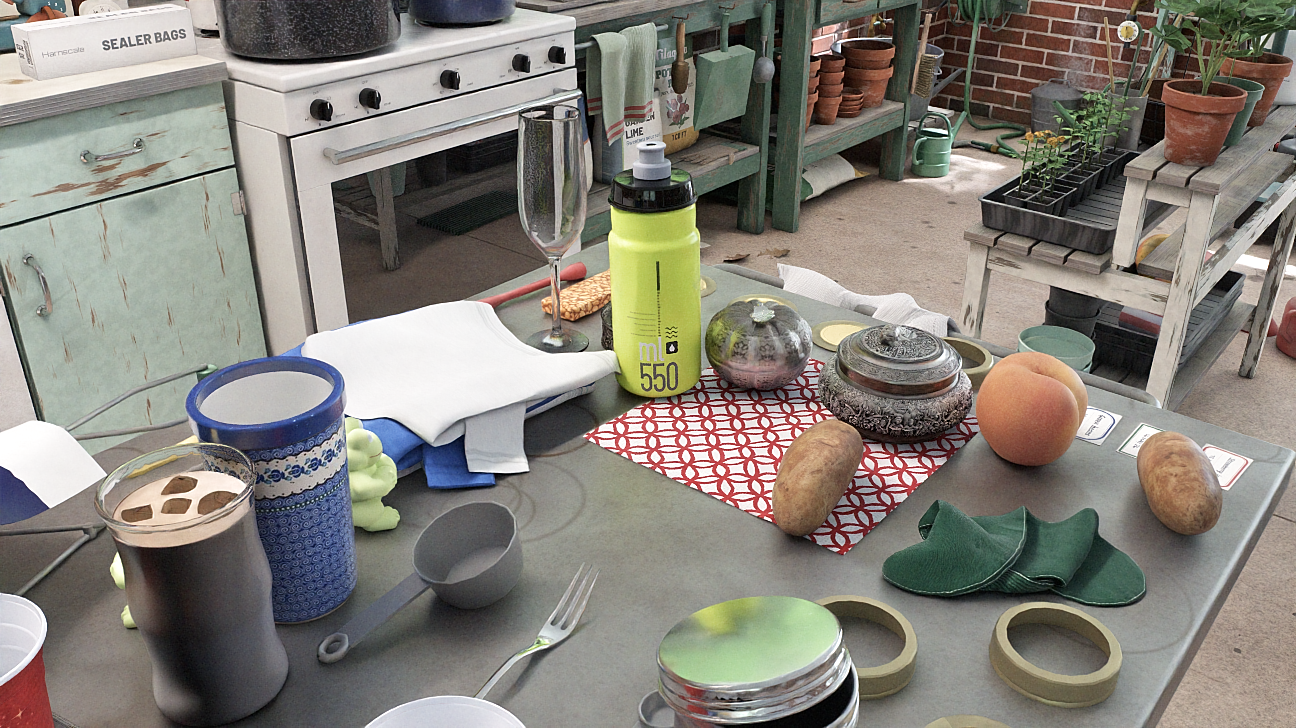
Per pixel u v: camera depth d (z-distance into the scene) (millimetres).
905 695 624
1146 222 2190
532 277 1155
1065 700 613
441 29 2321
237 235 2149
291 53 2000
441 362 898
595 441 863
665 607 691
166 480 589
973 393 939
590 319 1064
